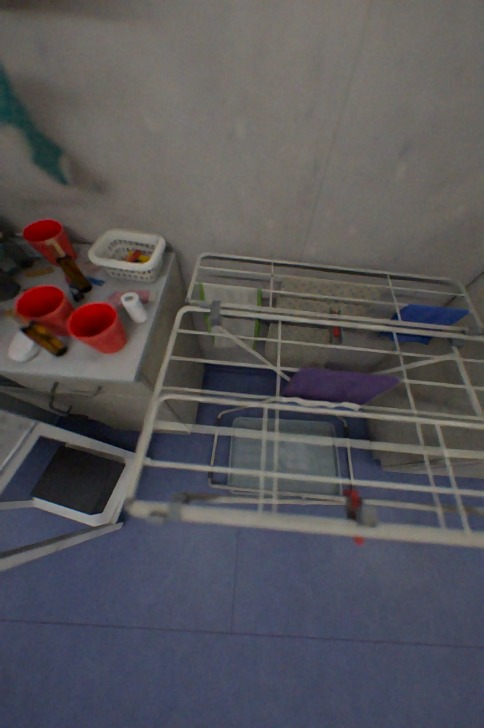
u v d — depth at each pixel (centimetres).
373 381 59.9
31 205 70.2
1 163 61.1
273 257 80.7
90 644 96.4
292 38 41.4
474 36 40.0
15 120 30.9
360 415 53.0
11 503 95.0
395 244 73.7
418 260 78.2
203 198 65.4
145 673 93.6
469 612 108.0
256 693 92.9
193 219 70.8
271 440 138.4
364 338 118.8
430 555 117.2
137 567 108.5
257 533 117.2
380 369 136.3
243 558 112.3
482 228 67.8
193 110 50.1
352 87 45.9
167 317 78.4
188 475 127.5
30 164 60.9
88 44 43.3
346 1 37.9
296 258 80.4
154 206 68.2
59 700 89.2
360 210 65.6
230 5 38.9
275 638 100.4
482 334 68.9
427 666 99.2
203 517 43.3
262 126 51.7
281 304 85.3
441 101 46.8
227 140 54.1
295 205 65.5
